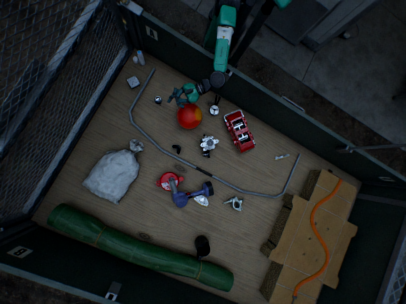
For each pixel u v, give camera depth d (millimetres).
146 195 1082
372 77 2132
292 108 949
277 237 1158
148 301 838
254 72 1838
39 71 638
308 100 1957
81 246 972
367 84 2115
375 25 2161
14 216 868
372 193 1301
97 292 755
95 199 1025
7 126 592
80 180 1012
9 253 734
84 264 864
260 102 1030
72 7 1517
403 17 2256
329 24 1660
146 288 910
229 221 1180
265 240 1227
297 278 1146
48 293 1430
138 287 890
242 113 1144
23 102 636
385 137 2147
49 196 980
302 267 1156
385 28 2191
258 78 1844
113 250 935
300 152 1299
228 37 707
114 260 993
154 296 885
